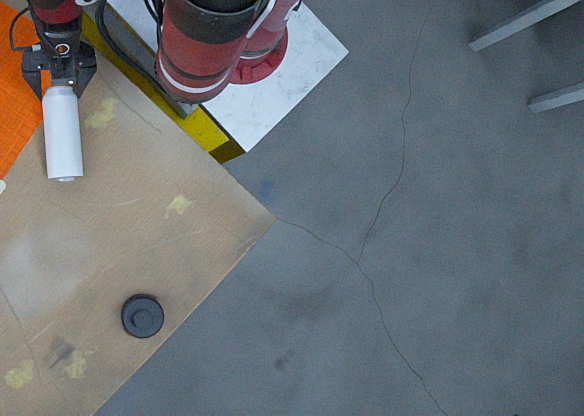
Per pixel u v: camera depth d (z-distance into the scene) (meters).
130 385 2.046
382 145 2.208
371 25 2.291
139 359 1.257
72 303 1.278
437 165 2.196
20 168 1.328
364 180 2.184
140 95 1.360
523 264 2.126
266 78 1.461
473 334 2.078
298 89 1.457
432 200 2.171
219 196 1.322
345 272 2.123
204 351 2.070
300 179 2.183
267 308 2.099
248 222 1.312
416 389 2.042
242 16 0.737
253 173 2.186
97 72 1.368
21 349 1.258
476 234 2.148
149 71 1.993
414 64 2.265
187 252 1.300
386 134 2.215
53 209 1.313
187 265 1.295
